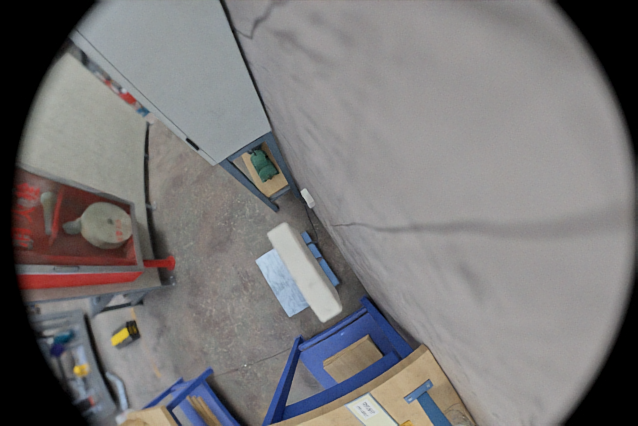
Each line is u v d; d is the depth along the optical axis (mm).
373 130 117
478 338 112
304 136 293
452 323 156
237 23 182
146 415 340
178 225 1228
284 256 323
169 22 120
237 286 1106
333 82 116
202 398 702
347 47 76
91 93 614
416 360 314
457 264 107
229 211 1256
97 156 698
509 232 56
